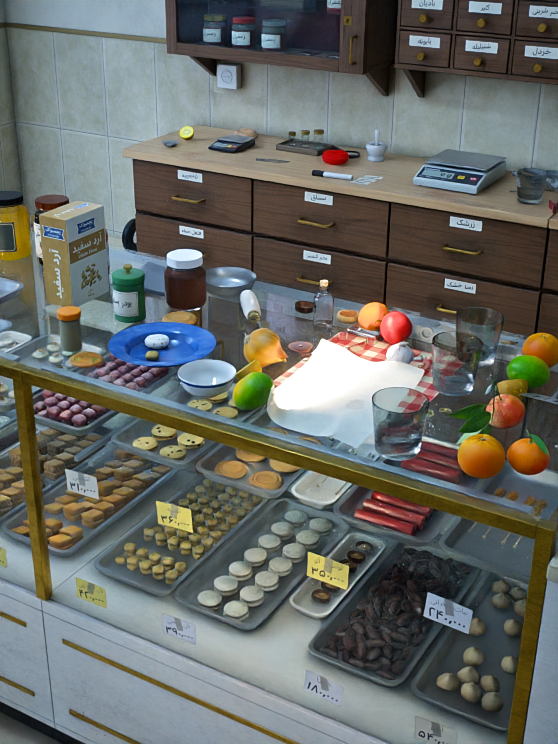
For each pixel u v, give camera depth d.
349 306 2.183
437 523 1.941
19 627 2.220
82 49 4.159
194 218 3.634
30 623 2.194
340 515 1.915
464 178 3.209
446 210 3.126
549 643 1.540
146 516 2.425
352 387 1.841
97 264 2.192
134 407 1.797
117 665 2.090
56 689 2.236
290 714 1.887
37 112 4.401
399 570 2.208
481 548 1.871
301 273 3.492
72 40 4.168
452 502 1.534
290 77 3.736
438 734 1.731
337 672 1.959
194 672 1.980
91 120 4.269
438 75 3.456
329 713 1.864
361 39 3.278
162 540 2.310
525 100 3.341
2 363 1.939
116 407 1.820
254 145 3.722
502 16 3.089
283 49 3.576
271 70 3.765
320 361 1.932
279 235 3.481
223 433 1.715
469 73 3.207
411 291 3.305
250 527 2.336
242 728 1.970
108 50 4.097
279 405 1.779
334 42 3.588
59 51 4.221
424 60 3.260
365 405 1.780
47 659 2.214
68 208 2.144
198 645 2.023
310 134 3.781
